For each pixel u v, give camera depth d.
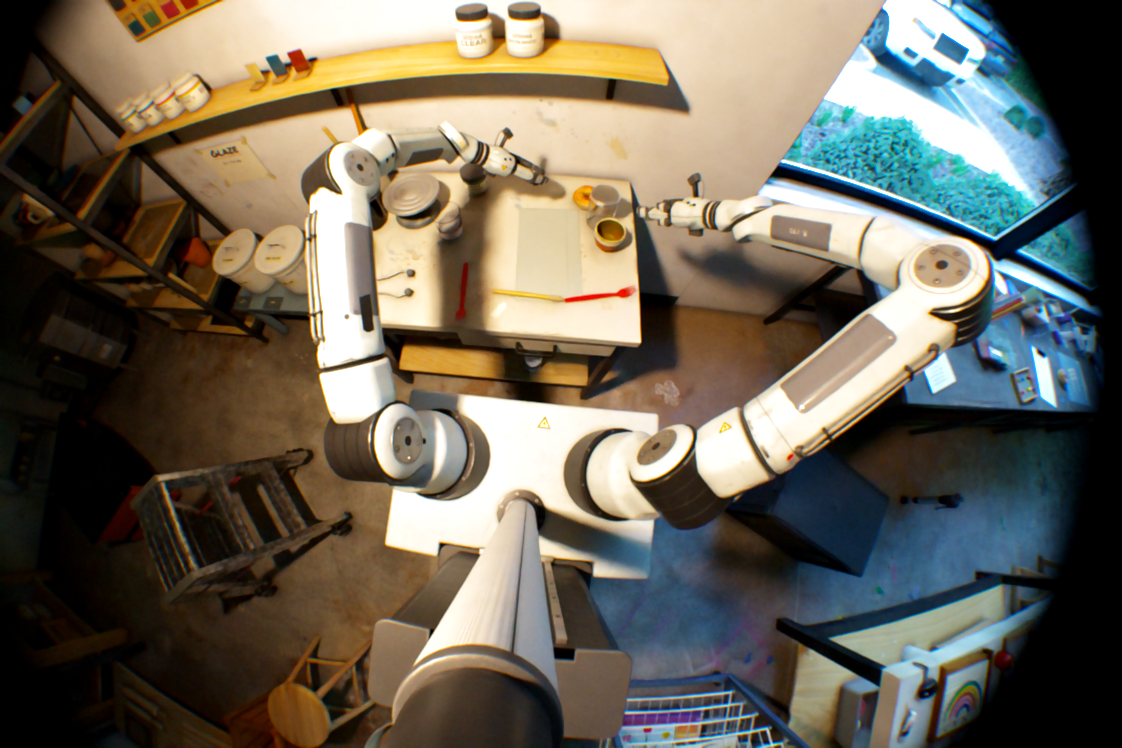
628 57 0.623
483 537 0.587
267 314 1.700
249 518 1.542
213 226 1.445
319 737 0.836
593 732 0.228
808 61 0.559
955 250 0.203
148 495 0.873
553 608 0.347
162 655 1.230
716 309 1.828
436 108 0.884
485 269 0.973
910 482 1.406
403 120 0.925
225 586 1.023
